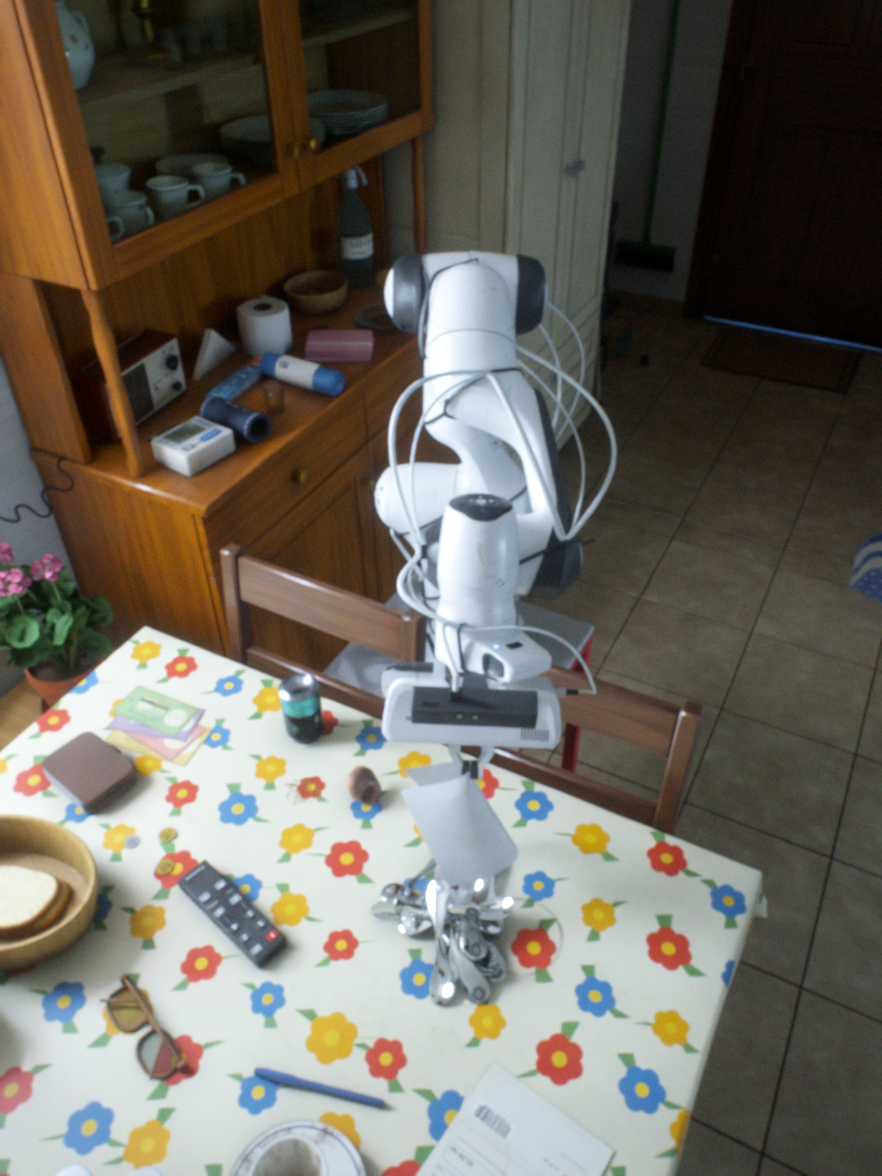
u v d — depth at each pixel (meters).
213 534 1.736
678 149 3.924
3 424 1.747
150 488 1.700
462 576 0.964
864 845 2.087
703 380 3.832
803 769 2.256
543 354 2.826
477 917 1.099
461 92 2.199
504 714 0.893
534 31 2.146
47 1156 0.938
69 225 1.416
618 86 2.733
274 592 1.470
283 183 1.805
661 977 1.077
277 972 1.086
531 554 1.045
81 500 1.837
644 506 3.130
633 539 2.986
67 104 1.327
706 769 2.259
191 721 1.389
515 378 1.099
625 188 4.120
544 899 1.156
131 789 1.295
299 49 1.734
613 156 2.871
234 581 1.496
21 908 1.120
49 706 1.818
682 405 3.670
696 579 2.826
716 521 3.059
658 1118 0.960
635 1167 0.925
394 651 1.400
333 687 1.510
